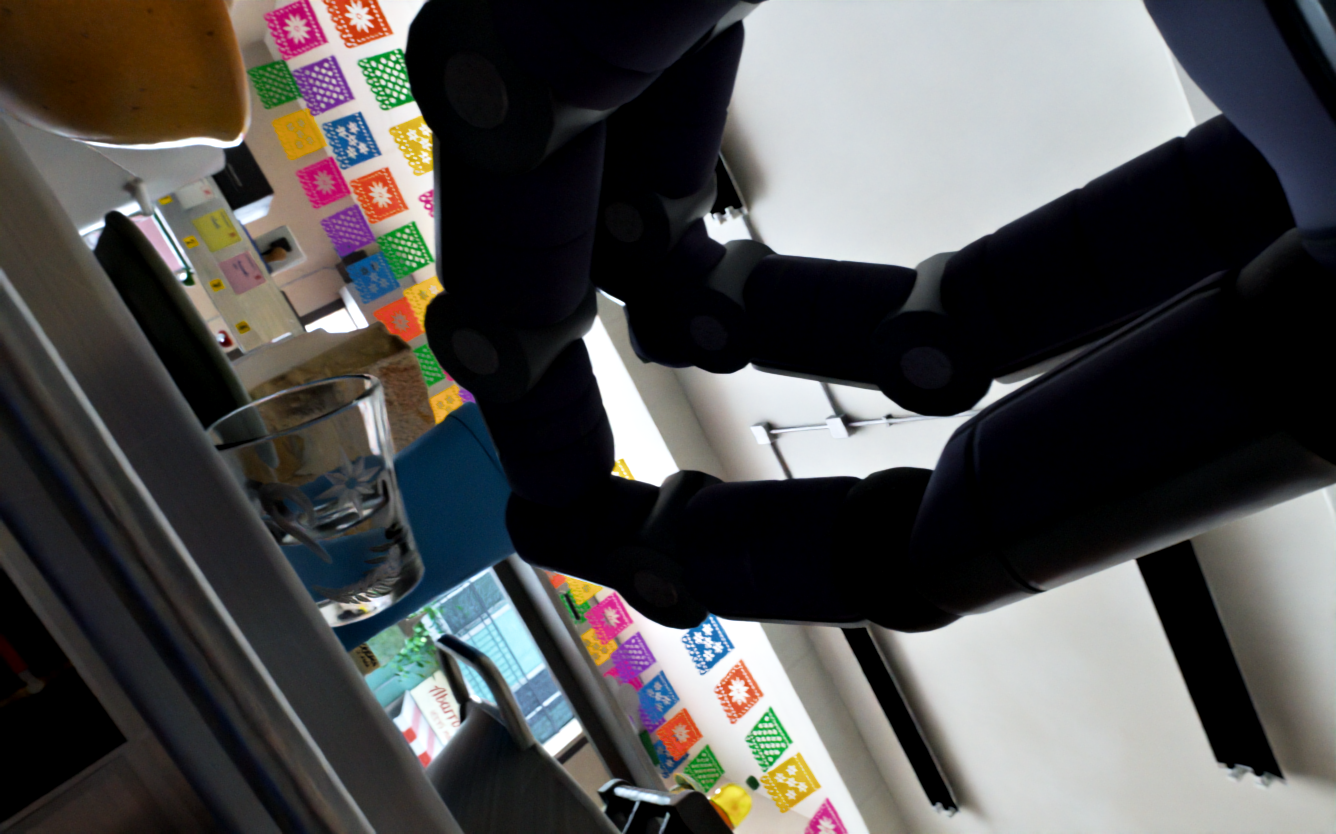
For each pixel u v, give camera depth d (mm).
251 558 197
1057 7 2154
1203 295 90
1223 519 94
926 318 146
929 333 147
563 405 141
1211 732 2859
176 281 273
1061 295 132
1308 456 84
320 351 448
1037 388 105
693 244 169
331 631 207
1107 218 127
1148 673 3010
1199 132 121
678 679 6412
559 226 119
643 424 4346
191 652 140
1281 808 2875
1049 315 135
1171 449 90
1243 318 85
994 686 3680
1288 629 2527
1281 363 82
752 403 3954
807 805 5789
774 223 3269
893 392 157
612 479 159
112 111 292
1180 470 90
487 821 294
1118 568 2882
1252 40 65
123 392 187
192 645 140
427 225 5681
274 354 506
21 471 177
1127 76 2113
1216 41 68
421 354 6083
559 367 138
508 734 318
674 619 152
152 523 139
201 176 1760
